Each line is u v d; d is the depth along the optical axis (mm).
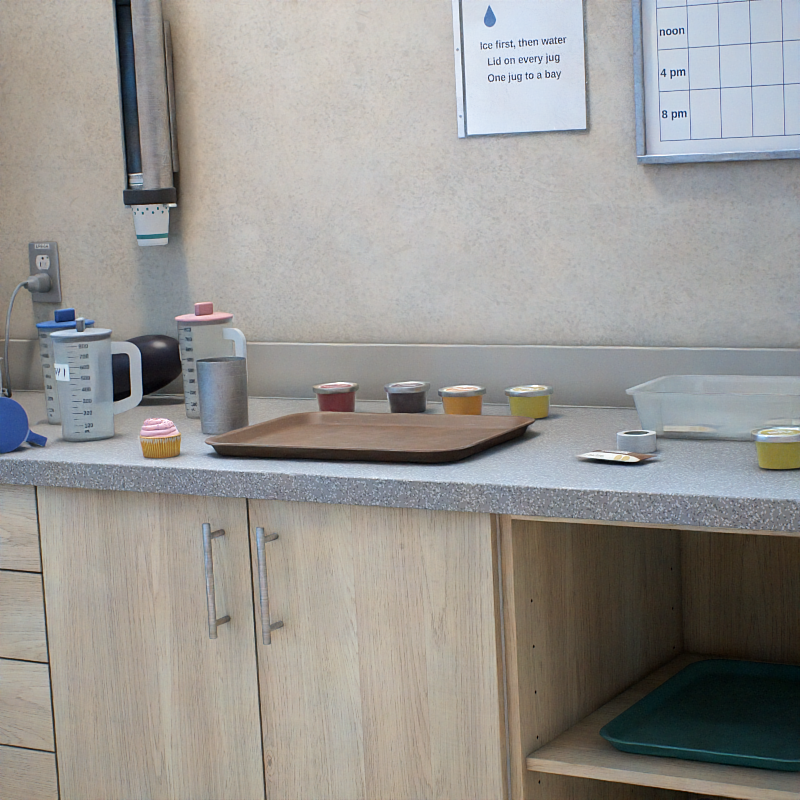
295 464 2725
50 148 3644
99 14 3541
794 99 2896
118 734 2934
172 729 2879
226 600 2793
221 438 2885
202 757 2857
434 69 3208
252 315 3464
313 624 2721
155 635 2870
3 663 3034
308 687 2741
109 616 2910
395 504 2577
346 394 3189
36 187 3675
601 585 2817
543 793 2666
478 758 2615
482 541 2563
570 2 3066
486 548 2562
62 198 3646
